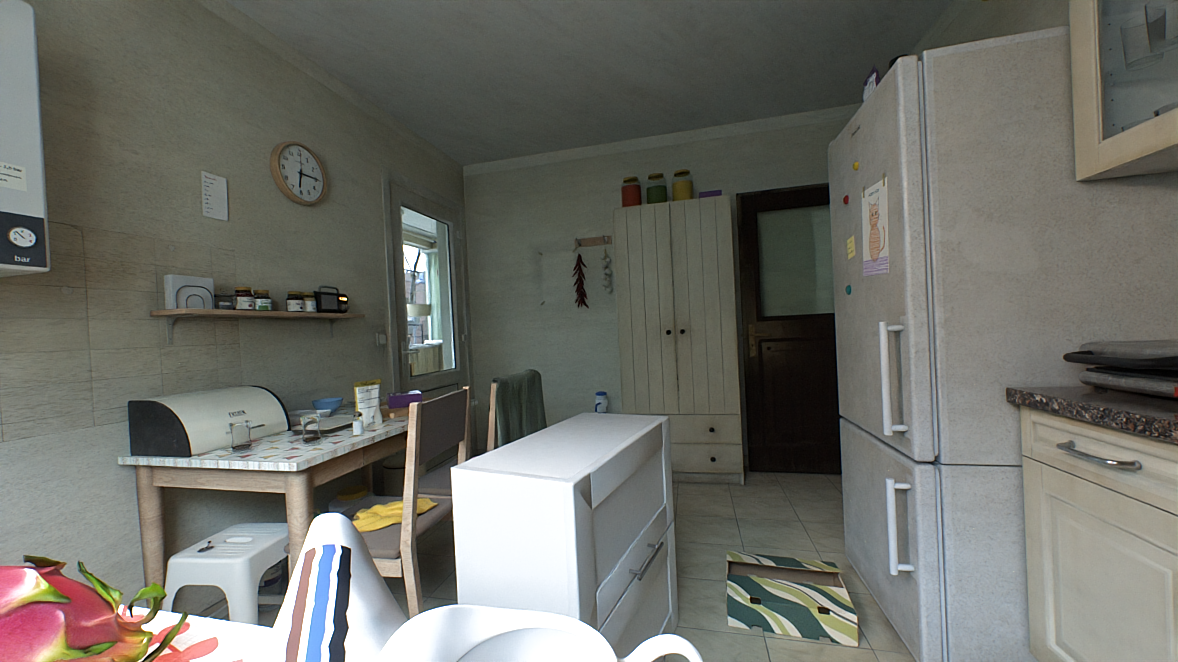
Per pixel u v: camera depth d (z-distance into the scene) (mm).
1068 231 1195
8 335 1281
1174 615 848
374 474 2705
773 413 3210
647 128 3405
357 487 2348
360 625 201
